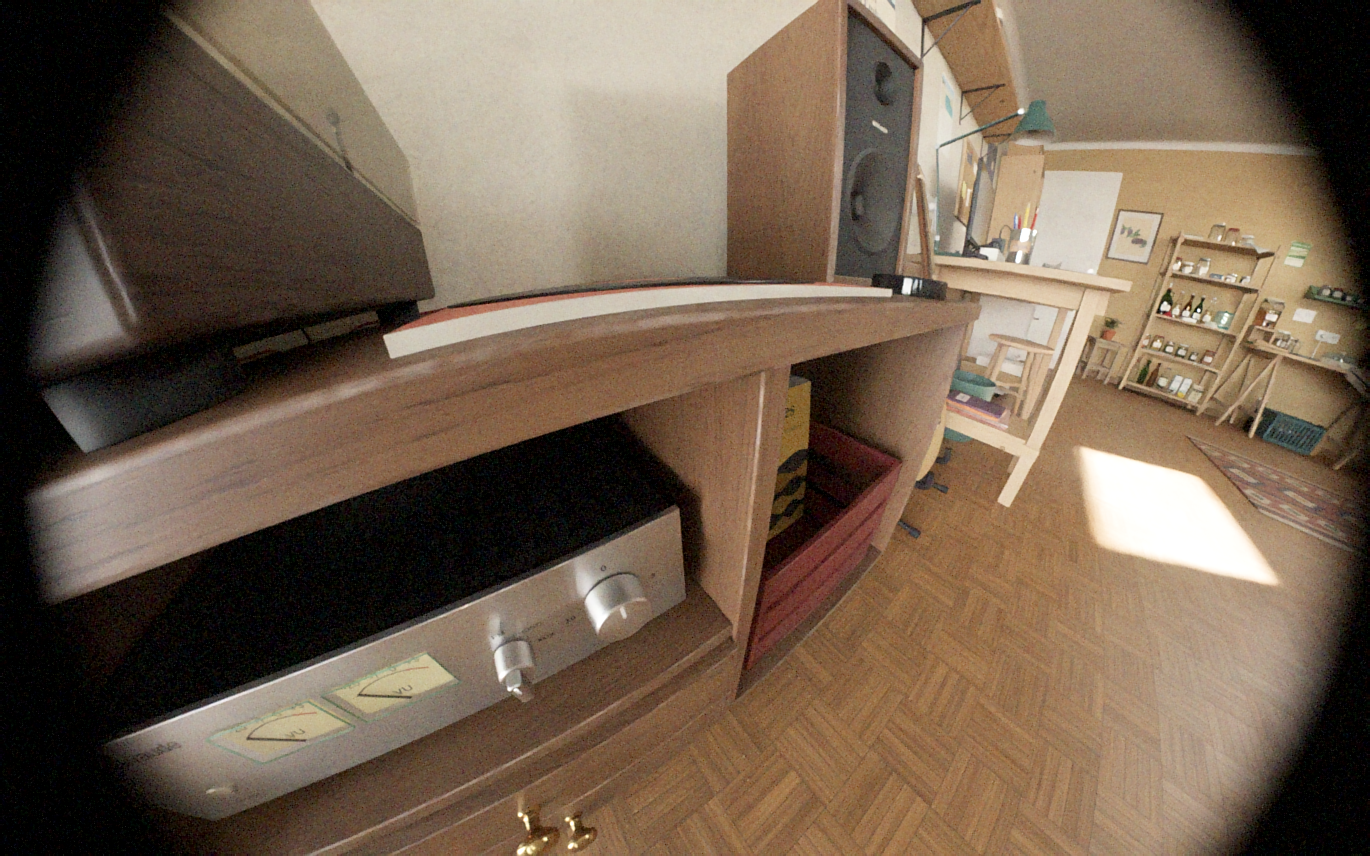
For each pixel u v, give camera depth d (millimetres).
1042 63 1109
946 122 864
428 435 53
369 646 99
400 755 124
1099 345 2053
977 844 217
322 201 71
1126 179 1543
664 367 83
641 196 416
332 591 121
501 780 138
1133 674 317
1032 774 263
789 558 311
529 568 151
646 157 393
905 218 360
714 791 331
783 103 288
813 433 600
